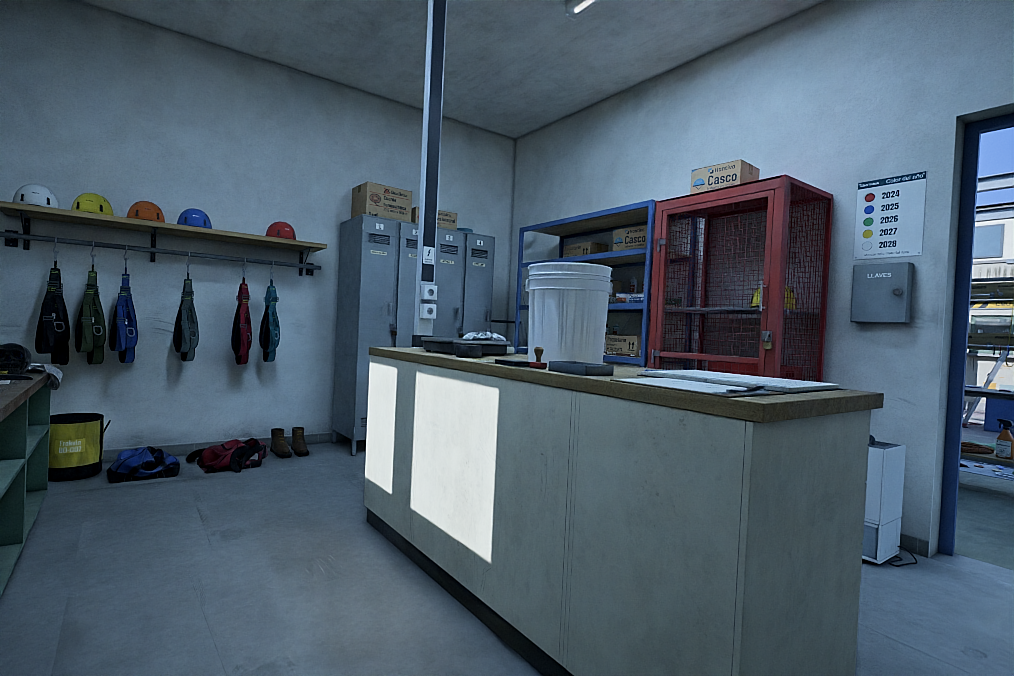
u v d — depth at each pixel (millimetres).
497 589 1705
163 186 3643
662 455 1198
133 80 3519
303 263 4212
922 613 2007
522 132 5194
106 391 3507
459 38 3560
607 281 1799
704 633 1100
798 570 1165
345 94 4350
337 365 4311
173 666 1505
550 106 4566
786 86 3160
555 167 4865
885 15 2752
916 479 2591
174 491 2995
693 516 1129
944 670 1655
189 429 3798
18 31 3181
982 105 2427
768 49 3256
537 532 1550
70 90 3333
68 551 2190
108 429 3522
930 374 2557
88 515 2585
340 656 1585
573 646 1415
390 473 2410
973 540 2809
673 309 3181
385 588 2006
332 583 2025
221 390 3908
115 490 2966
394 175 4632
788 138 3142
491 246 4618
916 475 2591
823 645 1258
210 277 3834
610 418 1329
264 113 3998
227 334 3915
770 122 3233
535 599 1549
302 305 4222
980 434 6443
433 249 2808
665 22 3271
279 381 4144
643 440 1243
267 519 2641
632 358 3426
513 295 5342
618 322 4190
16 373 2112
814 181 3016
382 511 2472
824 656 1264
